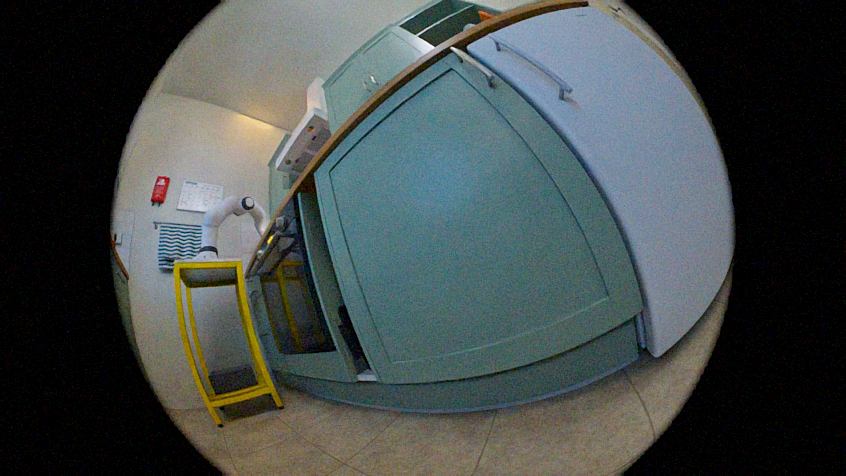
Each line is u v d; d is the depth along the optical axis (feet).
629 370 0.595
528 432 0.684
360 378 1.575
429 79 1.283
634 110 0.530
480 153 1.101
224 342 2.455
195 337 1.670
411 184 1.332
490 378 1.145
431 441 0.926
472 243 1.106
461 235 1.141
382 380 1.355
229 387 1.390
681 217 0.414
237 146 4.483
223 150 3.939
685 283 0.372
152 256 1.414
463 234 1.135
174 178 2.246
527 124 0.934
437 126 1.255
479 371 0.996
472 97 1.130
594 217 0.758
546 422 0.689
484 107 1.089
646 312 0.558
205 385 1.472
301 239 1.999
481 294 1.061
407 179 1.351
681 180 0.395
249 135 5.043
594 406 0.564
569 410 0.673
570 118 0.760
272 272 2.365
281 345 2.289
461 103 1.170
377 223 1.465
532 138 0.923
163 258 1.677
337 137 1.699
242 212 3.423
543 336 0.846
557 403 0.800
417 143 1.328
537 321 0.894
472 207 1.116
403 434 1.086
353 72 3.413
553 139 0.862
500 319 0.996
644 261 0.562
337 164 1.790
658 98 0.380
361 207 1.563
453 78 1.206
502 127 1.033
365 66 3.169
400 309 1.325
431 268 1.225
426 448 0.855
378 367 1.378
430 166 1.266
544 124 0.883
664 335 0.411
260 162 5.258
